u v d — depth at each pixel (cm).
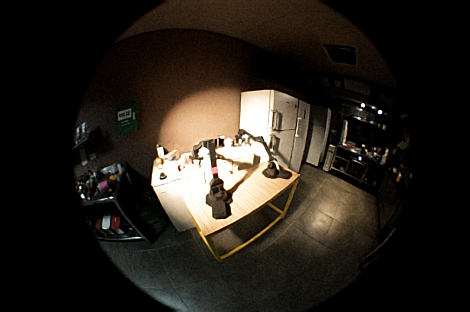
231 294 39.9
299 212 154.1
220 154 127.7
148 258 50.5
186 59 101.2
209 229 54.9
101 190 33.0
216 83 143.5
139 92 80.6
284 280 53.7
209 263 77.1
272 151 149.7
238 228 131.6
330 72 174.1
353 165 230.8
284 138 168.1
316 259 69.0
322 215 138.1
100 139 52.3
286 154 188.1
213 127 166.9
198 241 103.8
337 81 176.1
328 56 109.6
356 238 65.5
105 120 53.5
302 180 241.3
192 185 105.5
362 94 123.2
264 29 90.6
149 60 68.2
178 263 65.1
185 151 150.7
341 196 170.3
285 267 71.2
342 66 115.5
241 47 137.2
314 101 299.2
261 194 88.2
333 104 248.1
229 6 38.8
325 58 122.5
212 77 136.0
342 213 127.9
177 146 140.8
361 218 95.6
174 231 108.1
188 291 31.6
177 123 130.9
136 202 85.7
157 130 115.6
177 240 96.3
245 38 123.4
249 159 140.0
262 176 113.4
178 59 94.4
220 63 132.6
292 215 150.2
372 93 105.4
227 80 151.6
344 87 160.6
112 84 42.5
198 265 71.1
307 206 164.2
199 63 115.0
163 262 57.2
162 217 107.4
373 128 156.4
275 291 40.9
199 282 48.9
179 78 108.8
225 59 133.8
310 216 142.1
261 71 181.5
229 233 122.8
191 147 154.9
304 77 269.0
